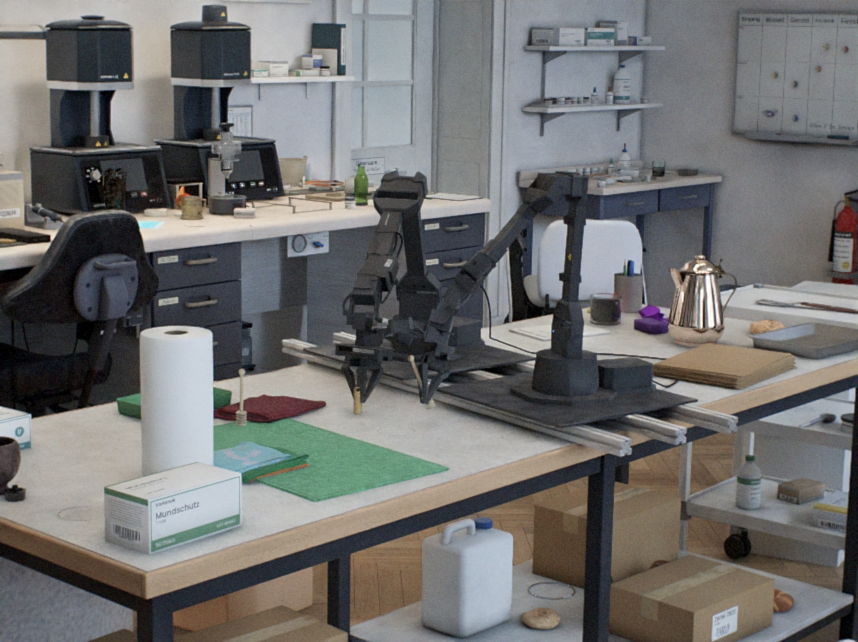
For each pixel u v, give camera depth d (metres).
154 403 2.680
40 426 3.117
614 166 8.626
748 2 8.286
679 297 3.979
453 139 8.016
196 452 2.702
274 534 2.492
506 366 3.655
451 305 3.167
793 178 8.243
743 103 8.365
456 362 3.586
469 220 6.341
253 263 6.625
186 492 2.429
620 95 8.455
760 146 8.346
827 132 8.068
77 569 2.413
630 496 4.327
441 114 8.048
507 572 3.894
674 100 8.658
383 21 7.760
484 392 3.302
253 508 2.621
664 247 8.820
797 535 4.486
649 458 6.213
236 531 2.503
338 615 3.794
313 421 3.191
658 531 4.265
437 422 3.200
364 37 7.661
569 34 7.988
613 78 8.574
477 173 7.937
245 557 2.443
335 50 6.799
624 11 8.567
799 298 4.720
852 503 4.123
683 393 3.485
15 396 4.936
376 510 2.650
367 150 7.771
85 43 5.556
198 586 2.458
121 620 3.601
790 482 4.784
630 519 4.156
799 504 4.715
